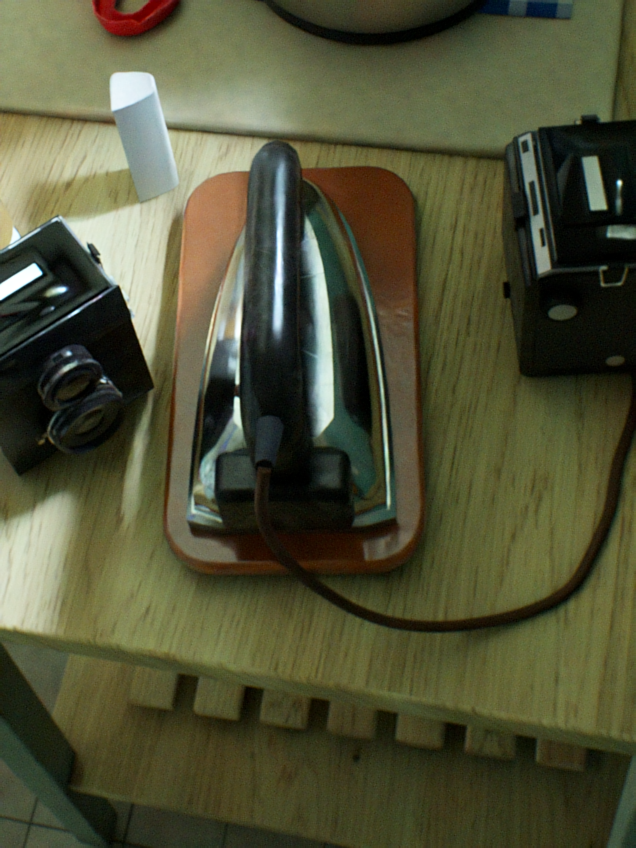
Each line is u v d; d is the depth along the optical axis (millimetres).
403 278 894
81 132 1022
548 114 965
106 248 964
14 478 879
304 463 756
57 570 843
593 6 1011
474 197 948
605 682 768
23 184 1003
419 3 980
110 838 1520
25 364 795
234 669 799
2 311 797
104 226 974
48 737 1276
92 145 1014
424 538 825
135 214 976
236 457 774
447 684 778
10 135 1028
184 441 852
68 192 994
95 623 822
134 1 1069
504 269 915
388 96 990
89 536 852
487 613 797
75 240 828
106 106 1018
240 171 957
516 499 831
